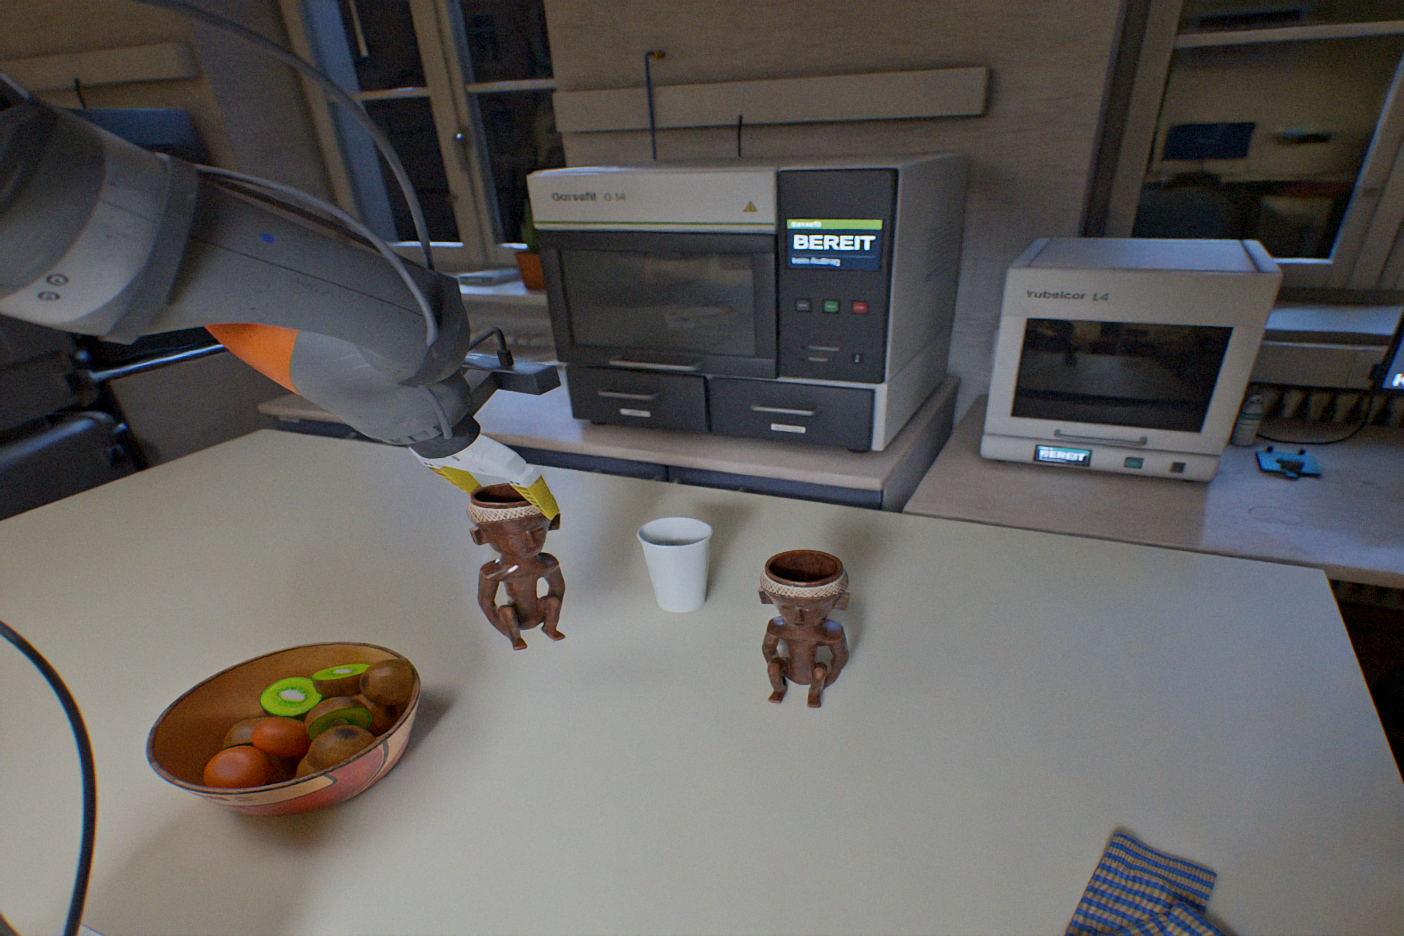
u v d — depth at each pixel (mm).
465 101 2410
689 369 1471
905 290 1380
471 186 2547
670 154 1959
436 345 581
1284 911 641
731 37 1771
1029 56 1585
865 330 1345
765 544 1240
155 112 2277
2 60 2637
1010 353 1421
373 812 769
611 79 1918
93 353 2316
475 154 2490
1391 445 1567
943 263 1612
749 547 1233
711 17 1765
